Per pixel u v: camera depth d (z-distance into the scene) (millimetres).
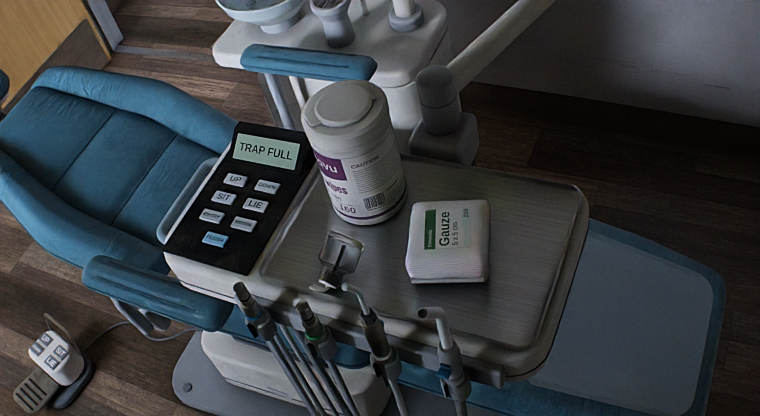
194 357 2077
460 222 882
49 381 2083
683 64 2036
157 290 1225
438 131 1009
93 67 3131
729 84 2011
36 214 1496
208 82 2954
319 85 1708
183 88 2966
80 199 1564
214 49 1787
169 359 2126
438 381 1254
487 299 865
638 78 2150
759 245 1940
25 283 2452
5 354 2265
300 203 1022
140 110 1709
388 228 966
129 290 1246
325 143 866
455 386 830
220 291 1007
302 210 1018
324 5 1598
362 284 917
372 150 880
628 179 2194
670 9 1919
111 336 2225
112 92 1706
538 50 2240
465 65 992
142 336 2201
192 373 2043
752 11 1800
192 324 1191
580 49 2166
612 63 2152
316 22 1763
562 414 1192
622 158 2251
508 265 889
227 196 1061
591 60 2179
